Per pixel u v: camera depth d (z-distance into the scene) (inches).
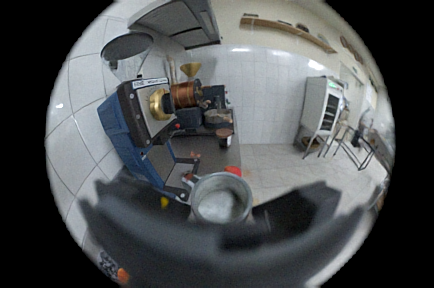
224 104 39.32
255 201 39.57
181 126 31.21
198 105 29.03
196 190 4.40
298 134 63.57
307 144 53.62
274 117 63.53
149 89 7.48
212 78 53.82
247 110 63.42
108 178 10.17
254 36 34.84
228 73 51.29
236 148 23.53
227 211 6.09
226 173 5.09
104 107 5.63
